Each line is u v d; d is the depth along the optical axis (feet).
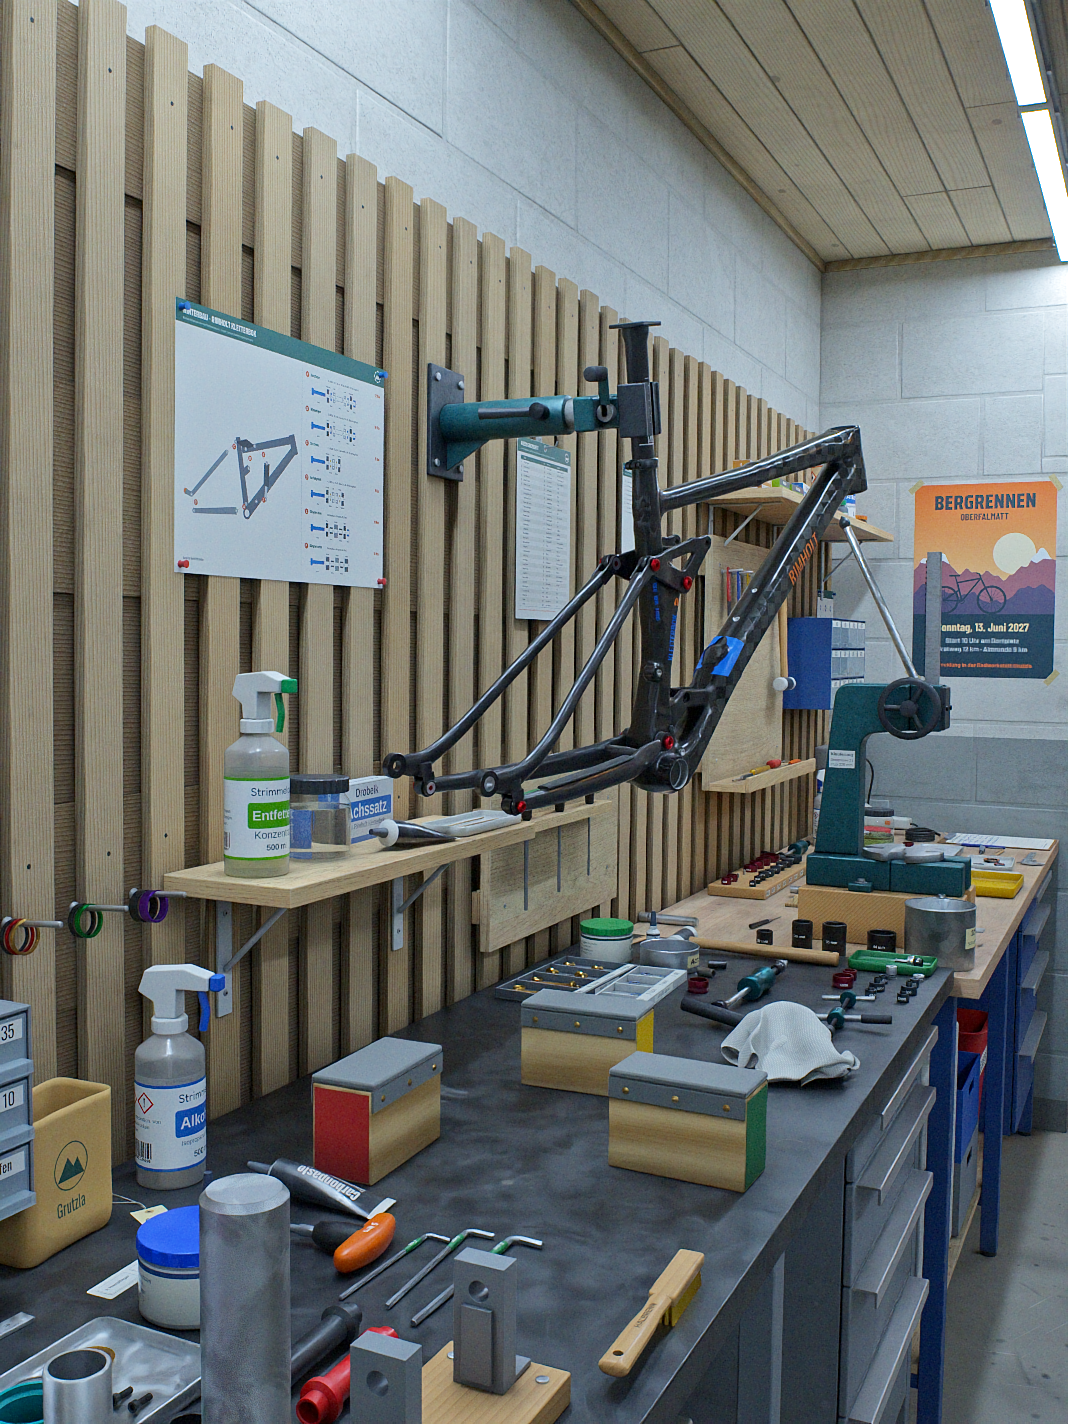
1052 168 10.241
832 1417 5.878
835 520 11.200
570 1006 5.294
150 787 4.610
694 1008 6.247
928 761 13.502
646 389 5.851
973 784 13.322
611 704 8.401
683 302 9.966
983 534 13.189
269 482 5.161
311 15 5.616
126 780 4.581
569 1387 3.072
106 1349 3.246
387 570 5.990
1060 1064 13.034
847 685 8.484
